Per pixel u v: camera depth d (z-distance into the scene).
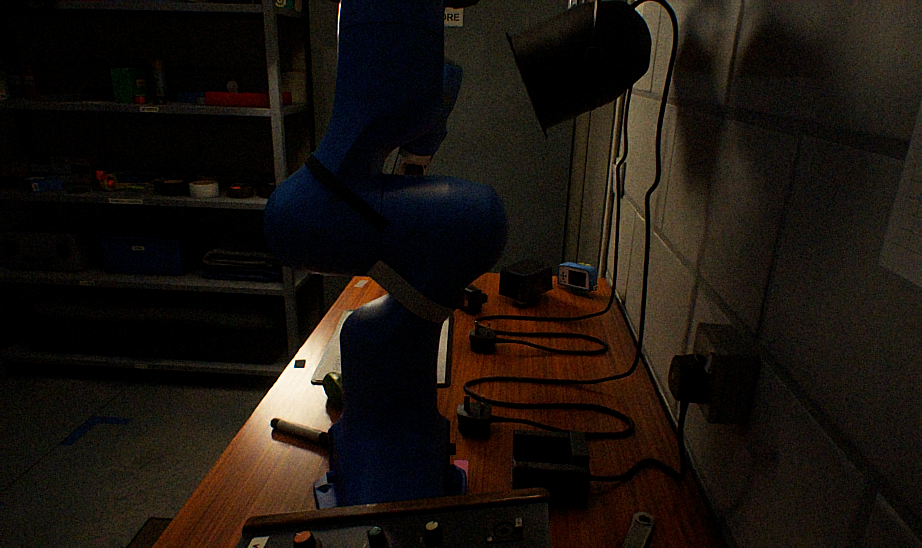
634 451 0.857
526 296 1.341
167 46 2.702
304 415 0.921
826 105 0.537
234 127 2.800
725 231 0.764
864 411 0.459
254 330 2.716
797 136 0.590
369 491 0.649
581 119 2.572
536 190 2.622
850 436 0.476
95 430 2.438
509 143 2.564
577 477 0.733
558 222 2.663
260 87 2.731
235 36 2.667
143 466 2.233
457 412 0.884
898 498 0.419
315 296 3.053
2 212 3.025
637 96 1.340
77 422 2.488
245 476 0.784
